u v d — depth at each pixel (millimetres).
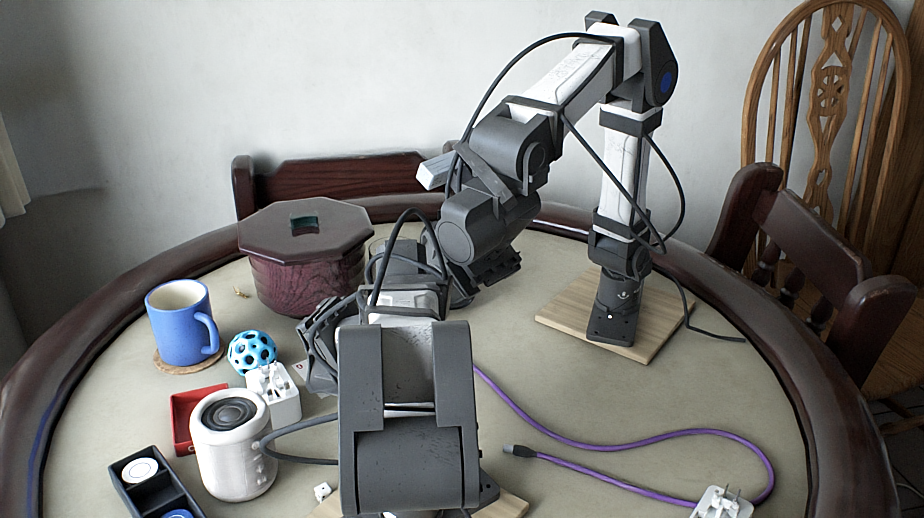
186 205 1535
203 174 1510
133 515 797
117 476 848
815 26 1667
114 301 1119
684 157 1762
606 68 838
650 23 843
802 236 1294
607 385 1010
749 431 934
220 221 1570
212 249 1269
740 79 1691
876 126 1716
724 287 1172
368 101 1514
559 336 1107
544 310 1146
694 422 947
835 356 1025
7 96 1352
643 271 1067
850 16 1591
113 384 1004
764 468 879
